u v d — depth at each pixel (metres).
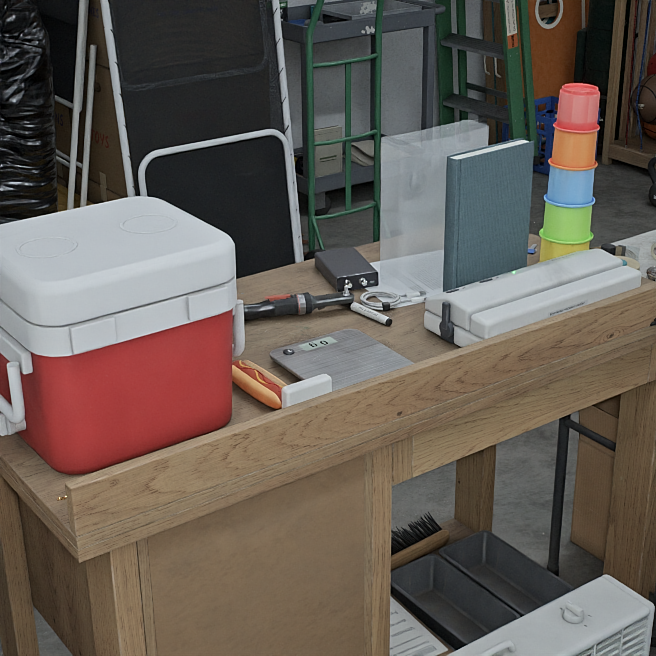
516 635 1.859
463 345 1.919
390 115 5.868
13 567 1.978
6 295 1.536
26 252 1.569
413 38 5.793
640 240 2.832
